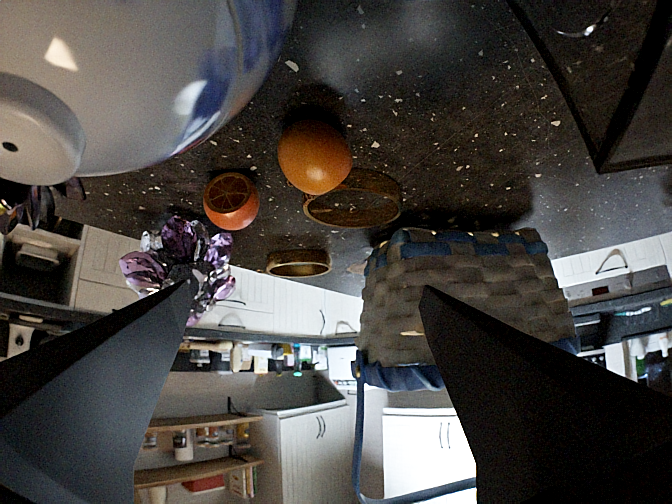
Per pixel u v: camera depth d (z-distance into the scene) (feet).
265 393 7.975
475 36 0.311
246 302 5.781
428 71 0.370
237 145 0.512
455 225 0.859
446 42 0.324
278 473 6.286
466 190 0.672
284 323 6.429
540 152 0.523
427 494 0.741
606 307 4.009
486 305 0.681
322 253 1.027
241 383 7.472
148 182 0.598
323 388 9.384
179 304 0.307
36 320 3.051
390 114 0.453
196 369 6.565
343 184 0.578
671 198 0.648
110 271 3.917
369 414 8.252
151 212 0.726
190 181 0.609
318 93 0.411
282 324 6.379
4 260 3.650
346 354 7.286
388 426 6.617
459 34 0.311
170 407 5.882
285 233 0.888
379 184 0.592
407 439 6.268
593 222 0.833
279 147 0.439
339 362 7.361
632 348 4.907
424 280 0.695
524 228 0.819
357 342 0.942
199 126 0.174
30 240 3.370
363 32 0.317
